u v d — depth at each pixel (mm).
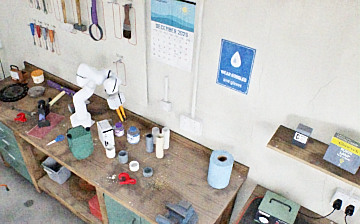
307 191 1869
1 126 2695
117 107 2076
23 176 3217
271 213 1760
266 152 1902
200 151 2222
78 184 2830
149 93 2242
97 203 2572
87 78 2125
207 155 2201
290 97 1608
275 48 1513
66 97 2724
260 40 1537
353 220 1769
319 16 1305
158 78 2108
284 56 1507
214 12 1602
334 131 1556
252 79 1688
